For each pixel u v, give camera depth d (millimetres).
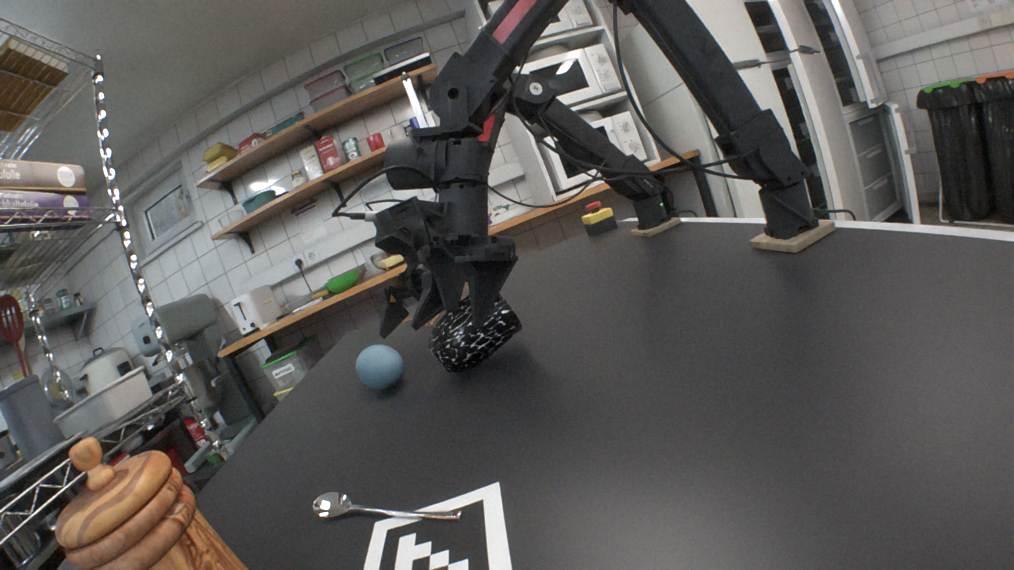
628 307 449
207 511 285
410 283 577
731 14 1552
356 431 388
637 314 419
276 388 1964
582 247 943
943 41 1314
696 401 237
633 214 2245
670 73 1684
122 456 1212
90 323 1606
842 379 185
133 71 996
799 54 1486
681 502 165
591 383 317
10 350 885
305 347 1977
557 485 213
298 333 1960
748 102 373
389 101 1891
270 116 1778
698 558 131
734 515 143
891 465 117
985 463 80
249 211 1645
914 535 82
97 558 70
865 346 198
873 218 1958
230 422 1720
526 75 649
